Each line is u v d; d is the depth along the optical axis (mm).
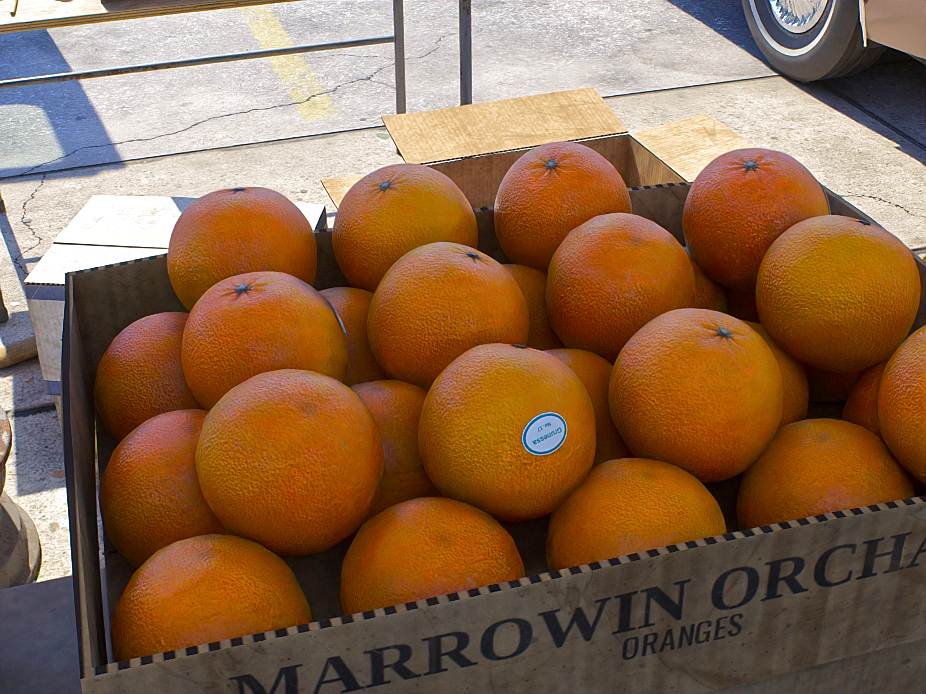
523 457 483
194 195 2926
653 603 467
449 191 631
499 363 494
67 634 715
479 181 2058
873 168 3033
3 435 1745
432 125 2089
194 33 3940
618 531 481
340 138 3207
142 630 443
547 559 512
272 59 3723
